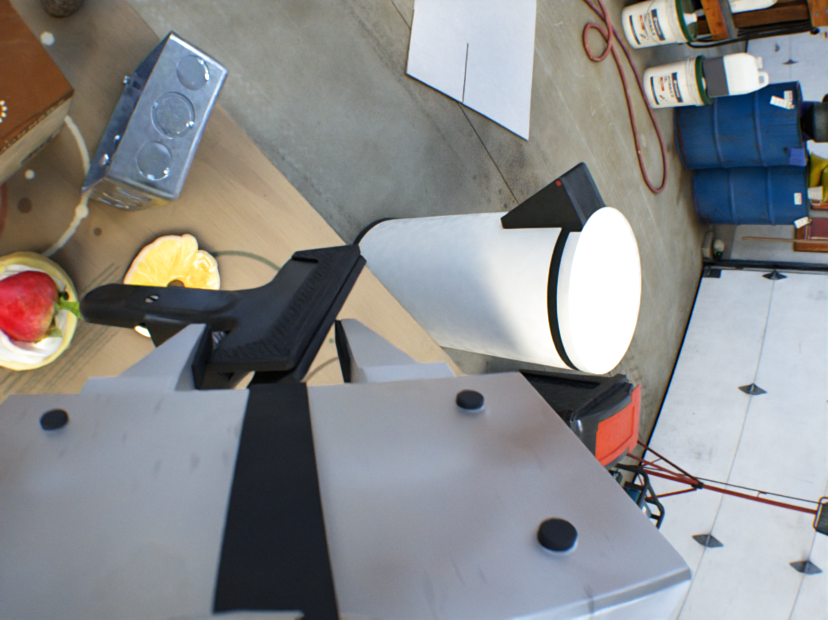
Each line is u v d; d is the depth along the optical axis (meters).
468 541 0.069
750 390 2.867
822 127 2.369
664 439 3.065
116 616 0.050
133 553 0.060
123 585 0.055
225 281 0.397
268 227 0.420
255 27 1.113
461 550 0.068
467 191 1.688
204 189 0.377
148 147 0.257
